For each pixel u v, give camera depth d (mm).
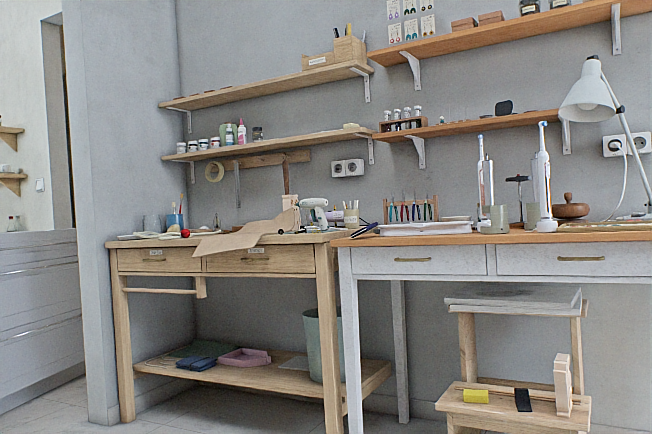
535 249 1289
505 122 1630
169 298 2389
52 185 3077
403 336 1920
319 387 1750
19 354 2307
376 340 2042
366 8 2009
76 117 2093
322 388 1738
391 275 1490
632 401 1610
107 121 2139
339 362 1777
